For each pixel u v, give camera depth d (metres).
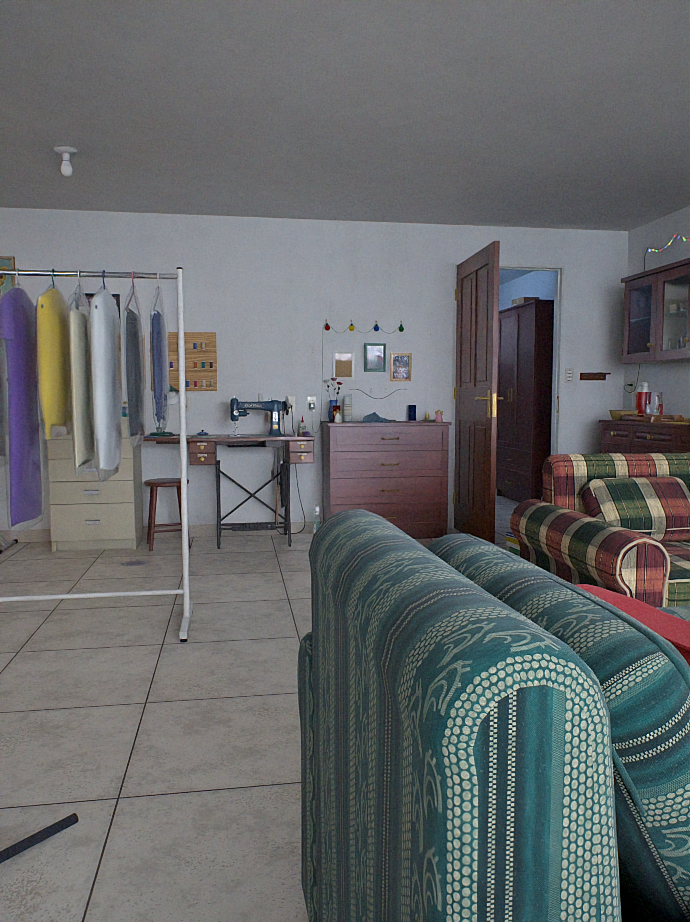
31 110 3.181
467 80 2.885
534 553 2.952
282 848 1.600
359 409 5.303
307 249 5.145
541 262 5.431
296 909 1.409
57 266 4.888
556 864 0.545
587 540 2.442
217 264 5.054
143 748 2.056
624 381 5.607
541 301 6.265
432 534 5.110
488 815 0.530
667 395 5.054
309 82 2.902
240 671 2.633
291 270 5.139
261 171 4.044
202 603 3.504
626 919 0.798
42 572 4.130
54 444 4.580
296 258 5.138
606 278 5.524
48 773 1.920
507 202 4.694
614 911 0.563
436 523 5.041
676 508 2.803
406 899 0.618
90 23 2.442
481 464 4.802
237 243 5.064
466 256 5.335
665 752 0.620
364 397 5.301
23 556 4.547
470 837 0.531
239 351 5.129
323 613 1.056
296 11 2.368
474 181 4.236
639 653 0.641
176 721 2.227
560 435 5.573
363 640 0.774
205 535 5.191
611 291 5.540
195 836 1.644
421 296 5.306
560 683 0.534
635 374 5.452
